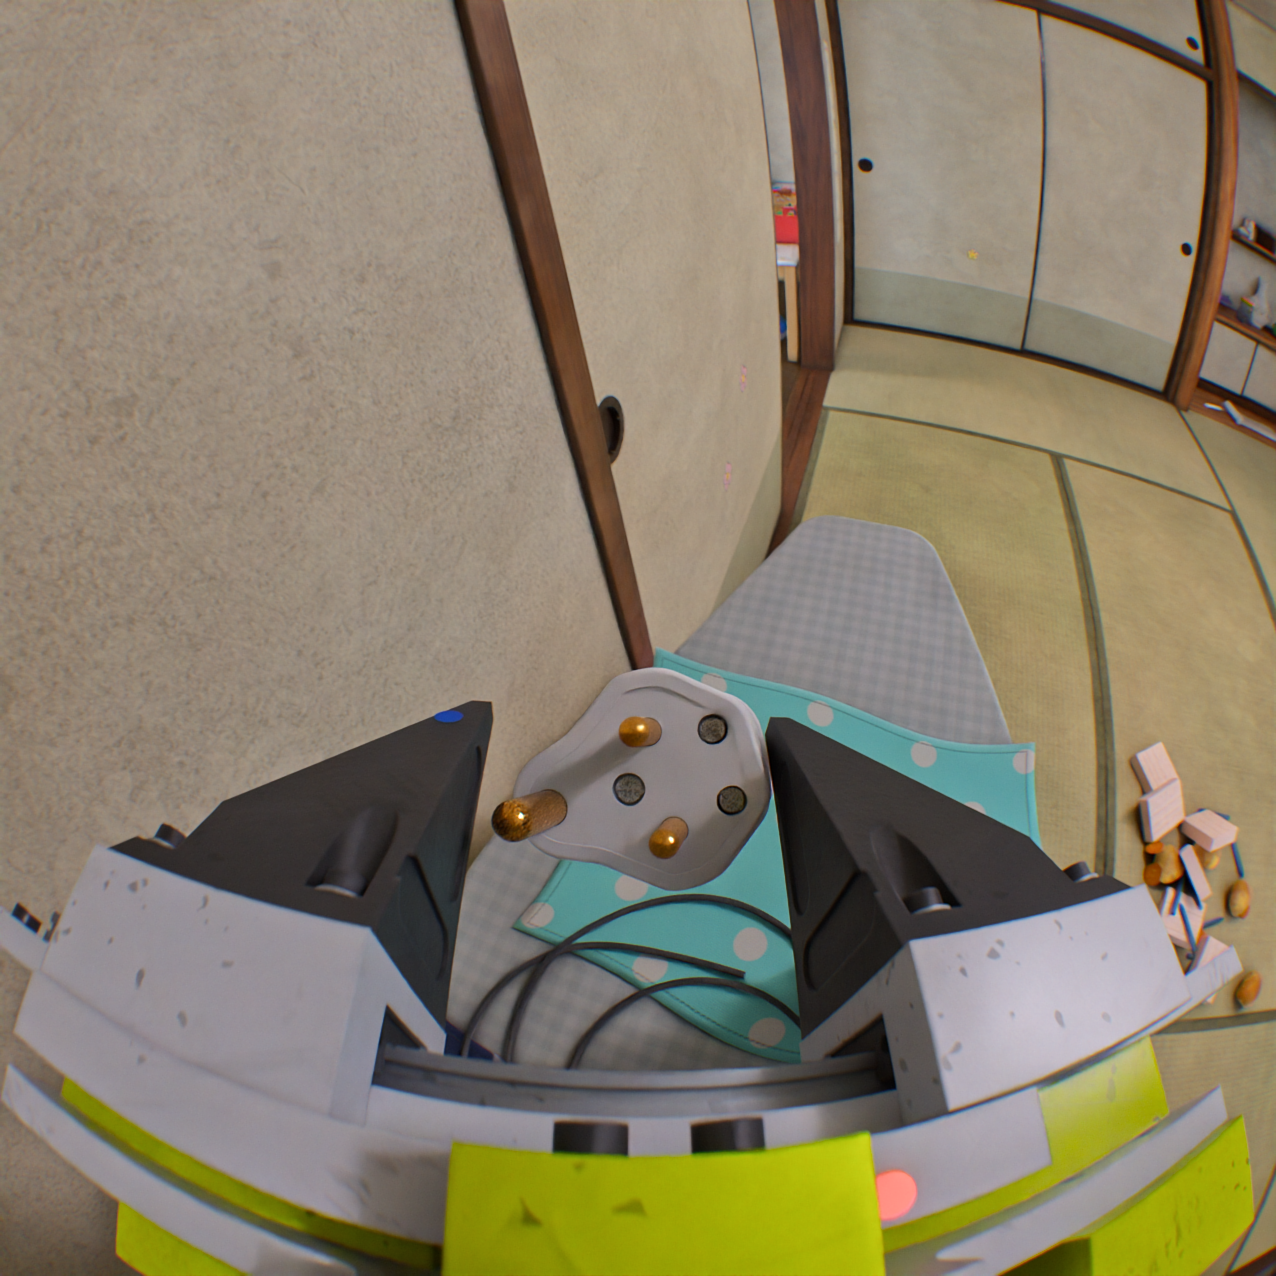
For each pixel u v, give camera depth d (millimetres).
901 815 79
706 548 945
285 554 210
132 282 109
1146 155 1071
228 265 142
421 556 292
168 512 153
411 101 178
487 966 275
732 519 1080
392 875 59
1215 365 1783
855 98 1547
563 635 464
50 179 58
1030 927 51
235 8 72
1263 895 655
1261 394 1687
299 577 219
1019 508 1522
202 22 66
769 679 365
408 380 251
